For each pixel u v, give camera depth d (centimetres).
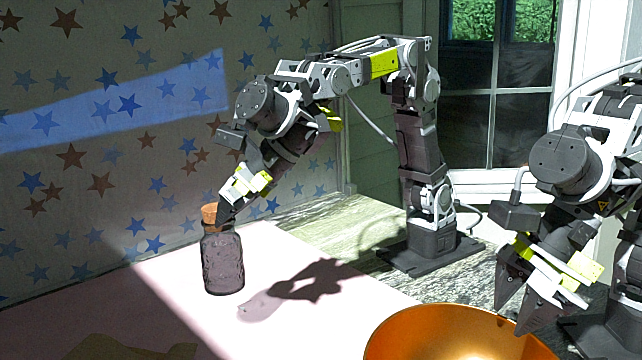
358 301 95.7
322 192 147.1
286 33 127.2
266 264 110.9
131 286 105.1
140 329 91.1
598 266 55.1
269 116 70.4
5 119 93.7
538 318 57.1
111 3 100.4
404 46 86.4
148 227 116.1
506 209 57.4
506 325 70.3
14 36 91.6
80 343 83.2
